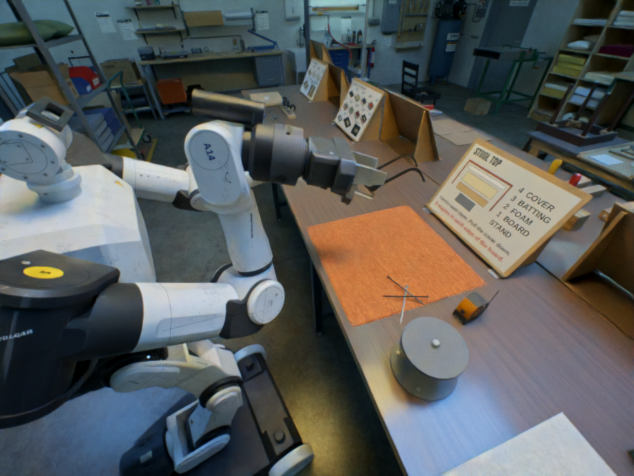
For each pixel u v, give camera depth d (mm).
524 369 675
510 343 727
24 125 317
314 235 1074
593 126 2574
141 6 4205
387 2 5340
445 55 5919
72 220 358
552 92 4196
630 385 638
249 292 438
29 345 246
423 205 1219
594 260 845
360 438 1274
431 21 5922
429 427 588
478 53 4474
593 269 901
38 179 337
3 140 301
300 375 1498
